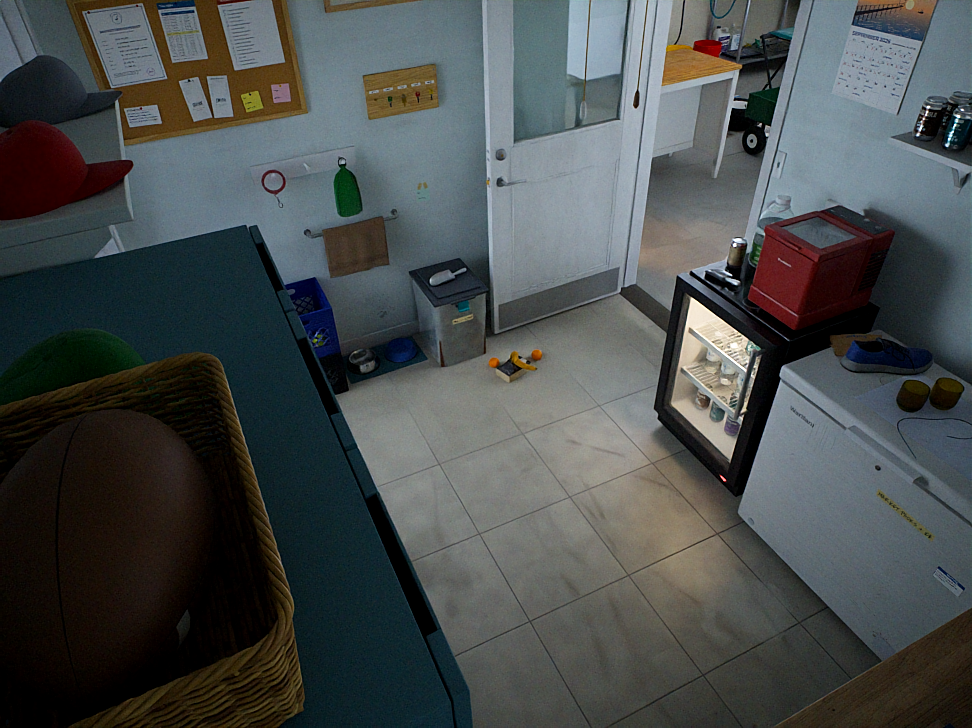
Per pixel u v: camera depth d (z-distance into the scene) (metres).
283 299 0.987
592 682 2.343
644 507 2.933
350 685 0.532
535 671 2.381
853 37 2.366
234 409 0.607
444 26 3.092
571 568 2.706
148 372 0.657
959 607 1.972
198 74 2.766
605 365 3.712
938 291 2.362
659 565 2.702
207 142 2.936
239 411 0.792
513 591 2.634
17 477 0.492
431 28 3.072
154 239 3.071
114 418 0.551
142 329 0.934
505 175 3.375
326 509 0.672
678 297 2.818
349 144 3.212
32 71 1.395
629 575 2.671
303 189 3.239
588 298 4.151
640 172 3.830
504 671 2.385
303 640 0.563
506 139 3.263
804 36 2.544
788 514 2.542
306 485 0.698
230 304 0.976
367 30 2.959
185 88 2.772
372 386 3.645
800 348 2.456
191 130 2.867
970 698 1.384
